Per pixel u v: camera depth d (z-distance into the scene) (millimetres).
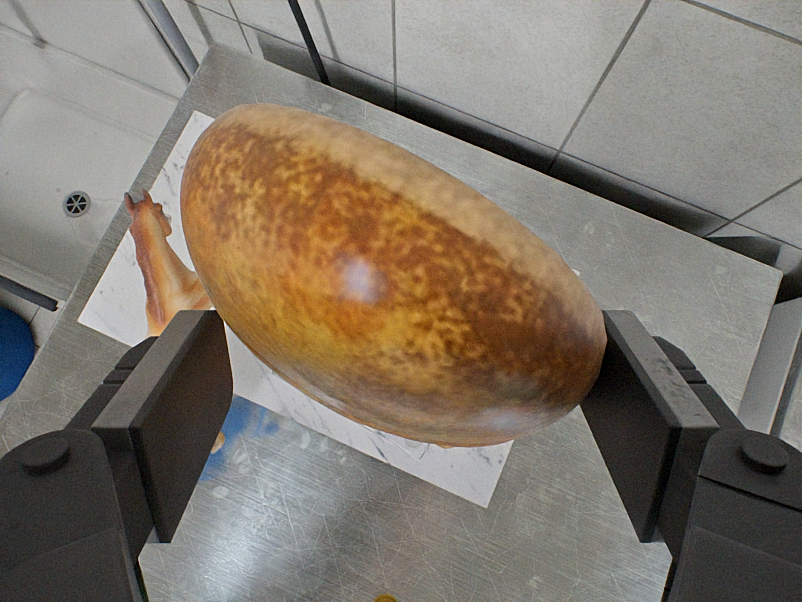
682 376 95
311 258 73
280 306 78
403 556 505
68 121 1175
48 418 526
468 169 574
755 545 59
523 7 464
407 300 72
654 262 557
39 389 531
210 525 509
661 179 610
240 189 77
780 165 511
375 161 73
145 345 103
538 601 499
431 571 503
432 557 505
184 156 574
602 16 439
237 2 634
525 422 89
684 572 50
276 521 510
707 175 570
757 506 63
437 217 71
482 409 83
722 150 525
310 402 529
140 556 504
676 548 79
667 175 598
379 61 625
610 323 102
